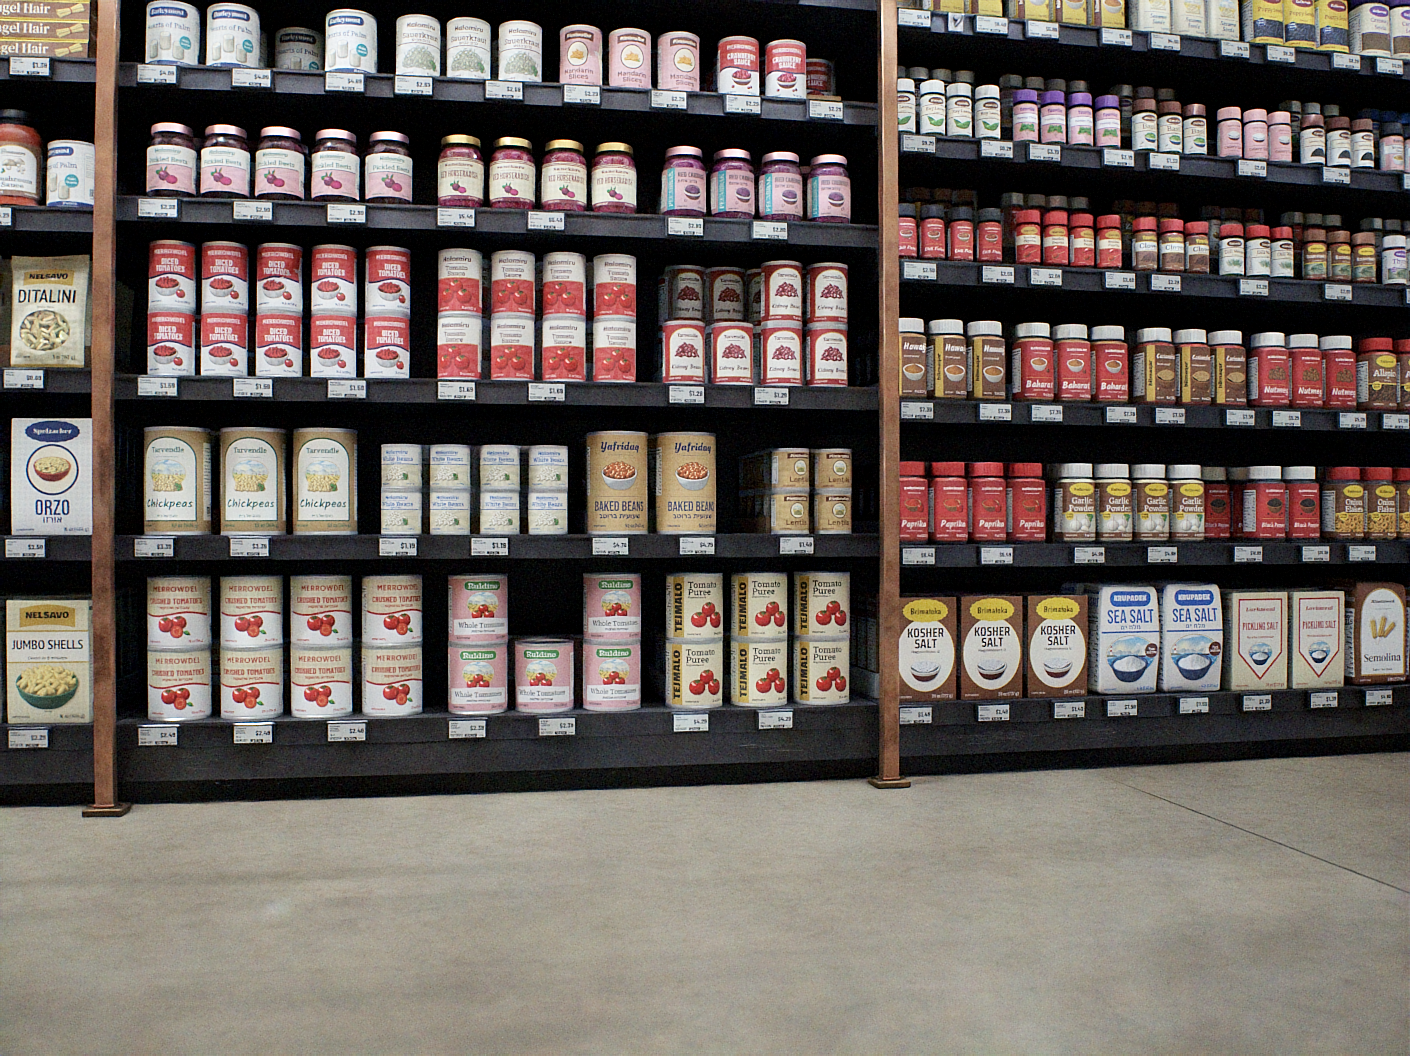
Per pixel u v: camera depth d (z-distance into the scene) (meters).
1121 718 2.334
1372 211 2.624
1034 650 2.321
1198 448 2.821
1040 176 2.399
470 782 2.149
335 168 2.081
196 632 2.058
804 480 2.241
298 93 2.051
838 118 2.215
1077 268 2.309
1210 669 2.390
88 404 2.244
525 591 2.542
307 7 2.218
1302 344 2.429
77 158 2.005
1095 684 2.364
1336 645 2.443
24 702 1.996
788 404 2.201
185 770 2.025
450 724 2.096
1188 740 2.360
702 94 2.176
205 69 2.024
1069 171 2.362
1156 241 2.377
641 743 2.165
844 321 2.257
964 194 2.379
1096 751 2.367
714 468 2.233
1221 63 2.403
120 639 2.256
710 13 2.264
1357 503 2.447
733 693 2.255
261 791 2.085
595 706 2.181
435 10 2.241
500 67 2.154
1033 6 2.312
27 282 2.008
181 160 2.040
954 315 2.635
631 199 2.185
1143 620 2.361
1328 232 2.535
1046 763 2.348
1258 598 2.408
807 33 2.358
